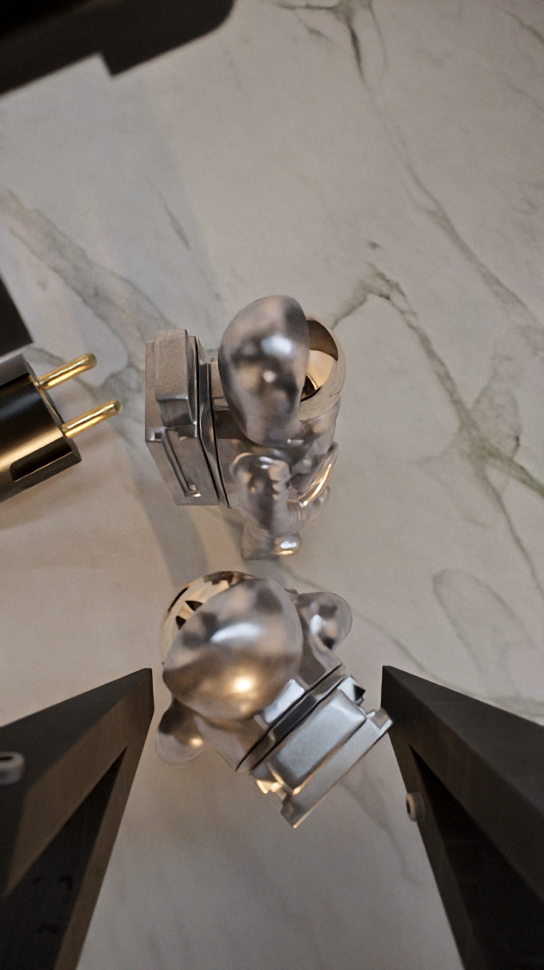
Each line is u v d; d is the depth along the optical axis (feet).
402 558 0.695
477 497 0.713
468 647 0.660
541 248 0.819
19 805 0.264
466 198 0.852
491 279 0.808
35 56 0.190
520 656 0.655
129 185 0.889
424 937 0.579
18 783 0.276
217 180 0.884
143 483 0.740
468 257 0.820
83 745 0.331
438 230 0.837
